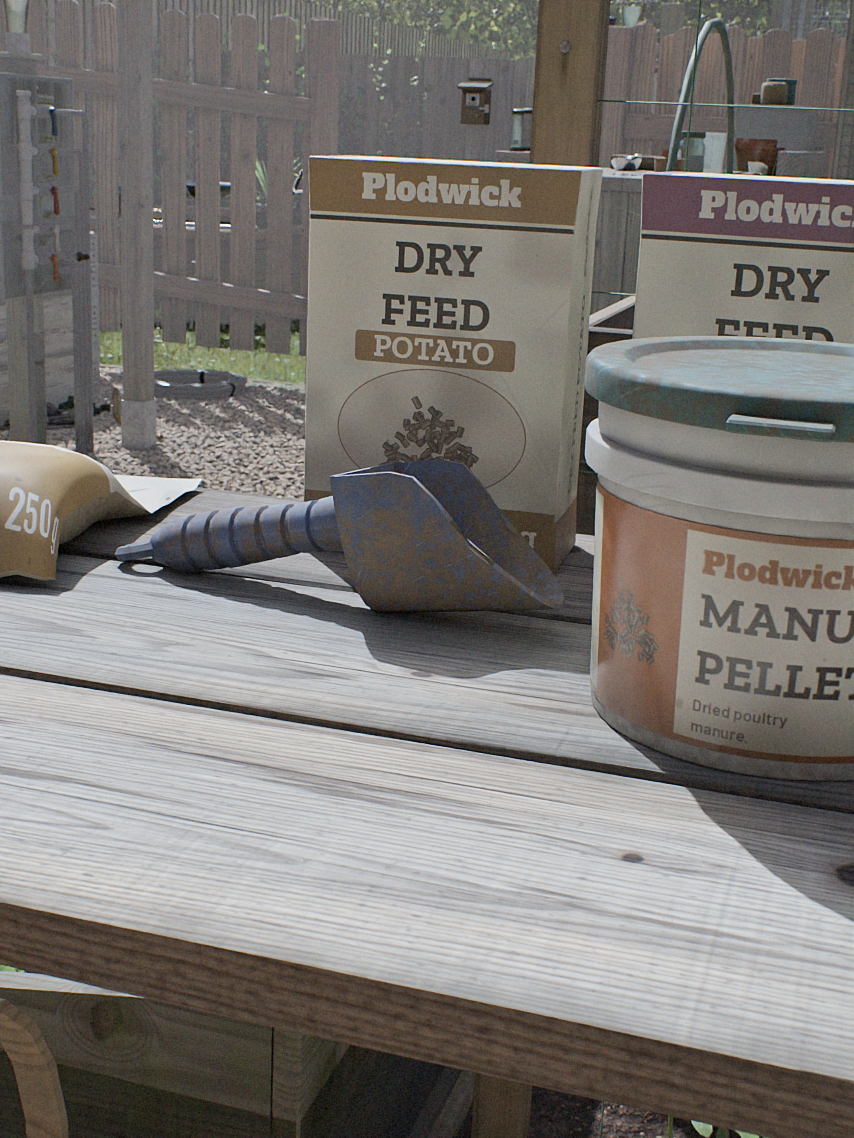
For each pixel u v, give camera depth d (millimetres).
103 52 5586
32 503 686
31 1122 898
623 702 533
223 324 7292
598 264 3645
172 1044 1085
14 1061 872
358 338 723
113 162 5684
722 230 664
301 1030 387
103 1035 1102
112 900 410
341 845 447
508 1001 371
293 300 5561
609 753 521
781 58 4882
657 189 669
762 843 459
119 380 5664
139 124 4249
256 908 409
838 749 501
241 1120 1083
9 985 1122
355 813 467
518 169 683
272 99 5394
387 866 435
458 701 562
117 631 622
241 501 846
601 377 512
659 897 424
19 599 658
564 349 699
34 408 4076
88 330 4307
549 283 694
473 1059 374
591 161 1009
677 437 489
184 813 462
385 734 534
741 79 4935
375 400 729
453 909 413
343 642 620
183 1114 1098
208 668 584
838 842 461
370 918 407
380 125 9812
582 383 750
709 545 490
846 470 470
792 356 576
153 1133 1111
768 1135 354
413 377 721
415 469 677
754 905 422
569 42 982
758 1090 352
